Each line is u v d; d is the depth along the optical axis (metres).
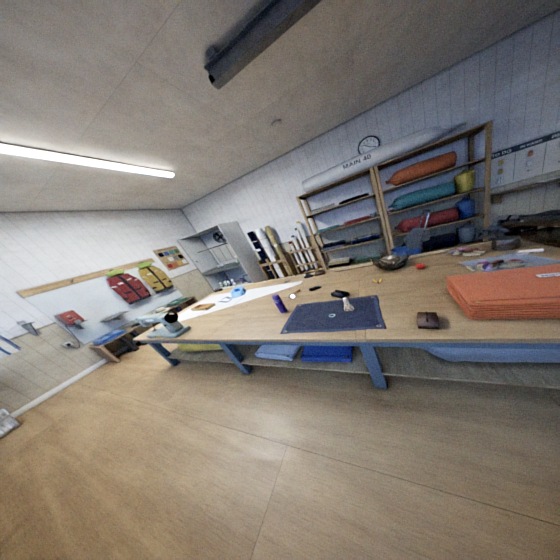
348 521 0.733
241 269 5.261
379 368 1.108
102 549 0.868
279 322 1.373
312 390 1.350
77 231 2.999
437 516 0.683
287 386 1.451
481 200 2.878
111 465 1.256
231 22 1.142
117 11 0.946
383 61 1.856
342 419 1.100
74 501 1.107
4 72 1.047
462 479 0.749
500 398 0.969
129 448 1.341
